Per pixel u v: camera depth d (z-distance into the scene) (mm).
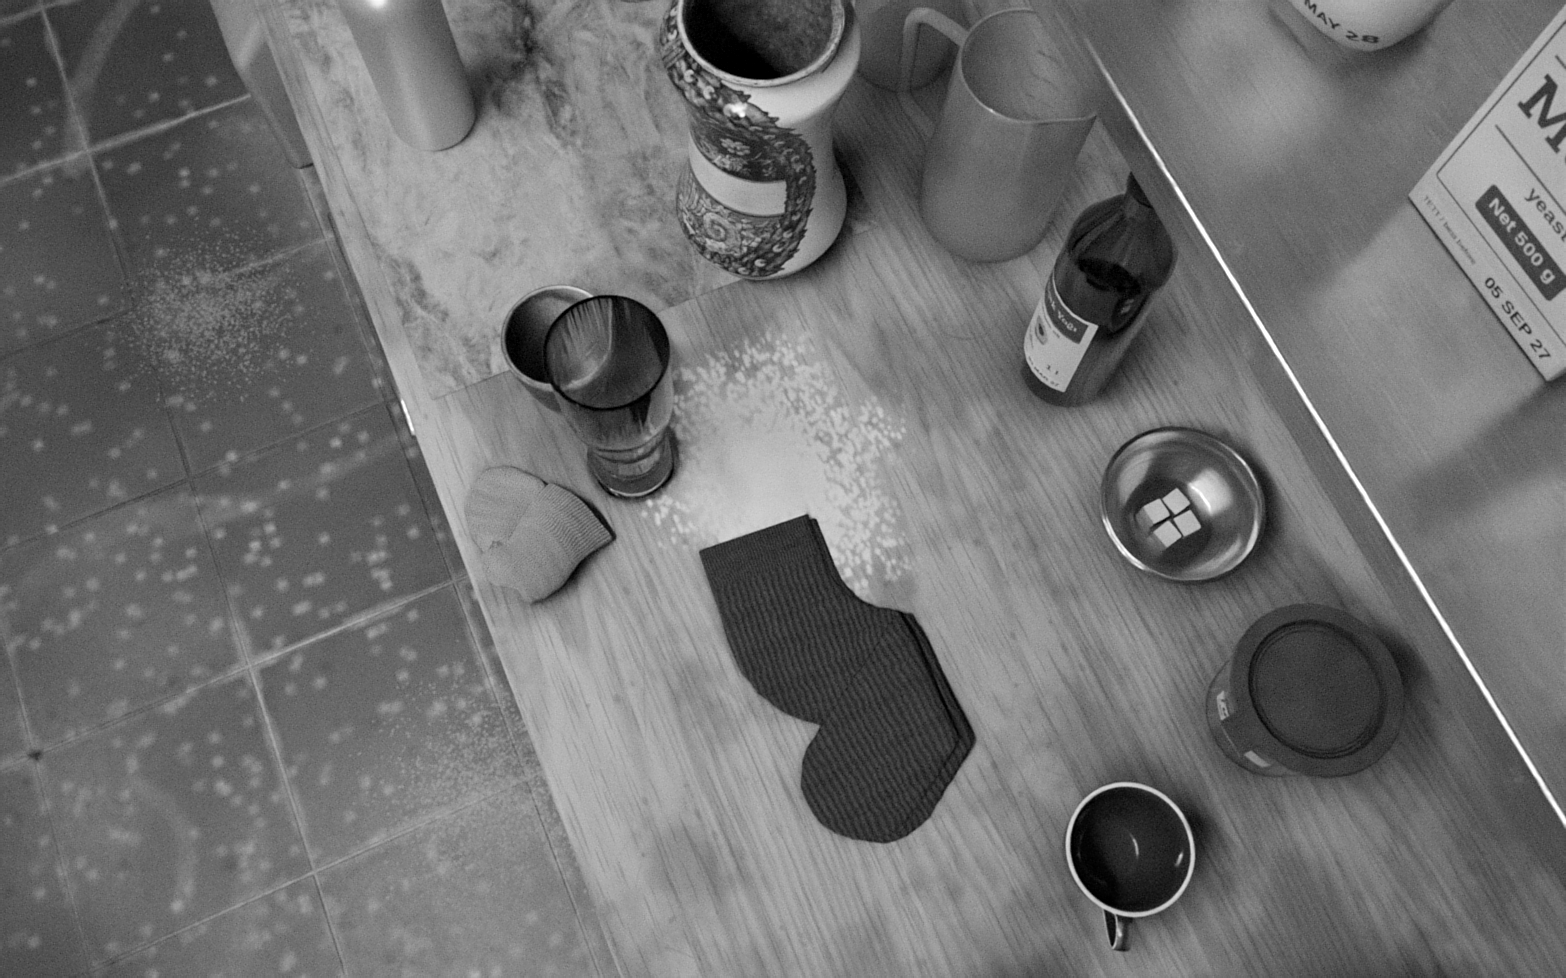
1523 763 493
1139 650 1033
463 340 1109
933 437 1089
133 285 2098
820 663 1018
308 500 1986
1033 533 1063
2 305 2082
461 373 1099
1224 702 957
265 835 1827
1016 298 1132
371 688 1896
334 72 1193
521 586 1000
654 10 1221
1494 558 516
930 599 1044
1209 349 1119
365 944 1783
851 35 927
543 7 1220
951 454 1084
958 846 983
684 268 1135
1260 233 562
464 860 1821
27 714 1875
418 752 1868
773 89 901
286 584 1943
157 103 2208
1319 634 942
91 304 2085
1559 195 494
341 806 1842
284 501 1985
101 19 2260
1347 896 976
